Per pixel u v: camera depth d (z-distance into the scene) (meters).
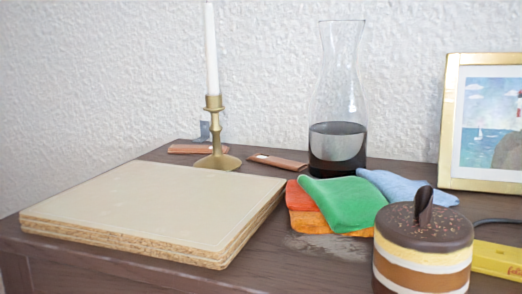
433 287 0.349
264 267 0.439
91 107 1.033
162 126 0.972
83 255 0.476
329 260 0.449
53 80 1.052
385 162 0.752
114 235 0.475
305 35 0.788
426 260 0.343
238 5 0.820
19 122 1.138
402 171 0.706
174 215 0.507
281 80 0.831
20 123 1.138
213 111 0.701
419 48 0.723
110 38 0.954
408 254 0.348
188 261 0.447
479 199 0.595
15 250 0.517
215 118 0.717
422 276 0.348
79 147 1.086
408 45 0.728
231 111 0.893
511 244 0.479
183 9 0.867
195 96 0.916
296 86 0.823
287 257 0.456
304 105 0.828
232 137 0.911
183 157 0.800
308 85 0.814
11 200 1.242
